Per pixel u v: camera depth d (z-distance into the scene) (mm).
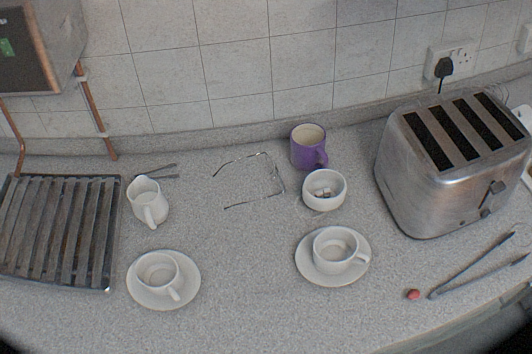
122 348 402
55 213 684
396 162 646
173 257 599
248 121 905
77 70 745
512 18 911
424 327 404
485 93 709
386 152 694
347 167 812
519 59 987
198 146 902
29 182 754
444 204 530
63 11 620
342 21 826
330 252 594
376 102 932
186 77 829
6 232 584
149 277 548
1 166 806
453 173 535
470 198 532
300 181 789
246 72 845
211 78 839
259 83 862
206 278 565
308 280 549
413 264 540
